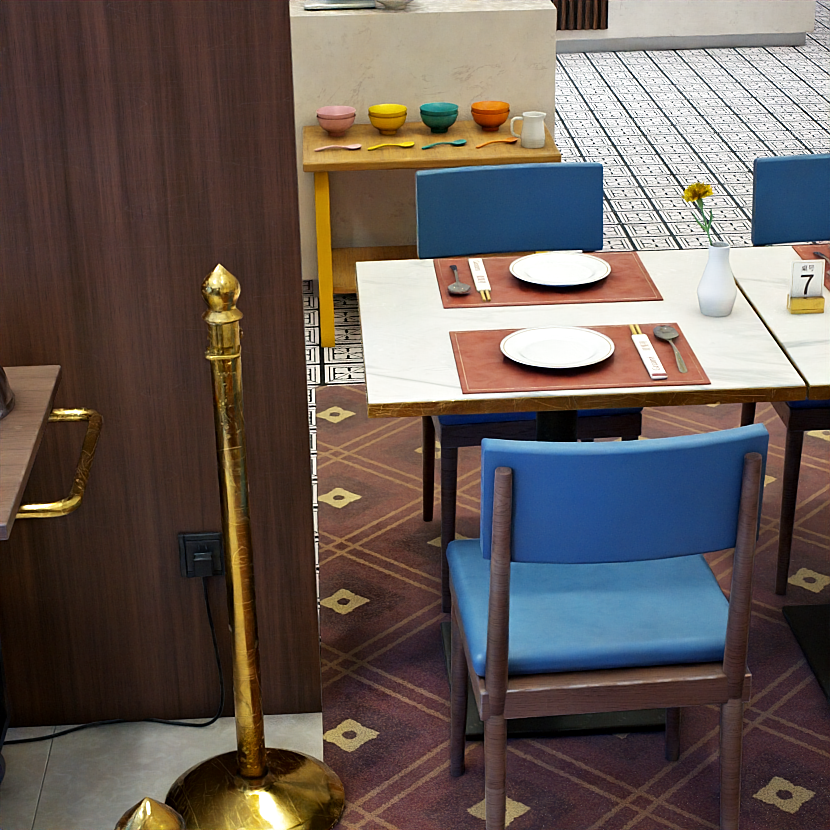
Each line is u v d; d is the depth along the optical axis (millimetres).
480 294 3184
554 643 2599
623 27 8688
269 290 2943
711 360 2874
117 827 1397
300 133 5195
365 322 3069
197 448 3051
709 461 2403
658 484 2403
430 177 3665
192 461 3061
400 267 3345
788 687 3334
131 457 3050
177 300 2940
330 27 5076
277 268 2929
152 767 3130
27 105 2794
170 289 2932
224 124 2826
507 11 5089
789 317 3054
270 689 3256
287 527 3124
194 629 3195
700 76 8198
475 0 5235
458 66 5144
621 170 6719
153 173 2851
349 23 5075
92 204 2865
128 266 2911
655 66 8416
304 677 3251
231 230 2897
